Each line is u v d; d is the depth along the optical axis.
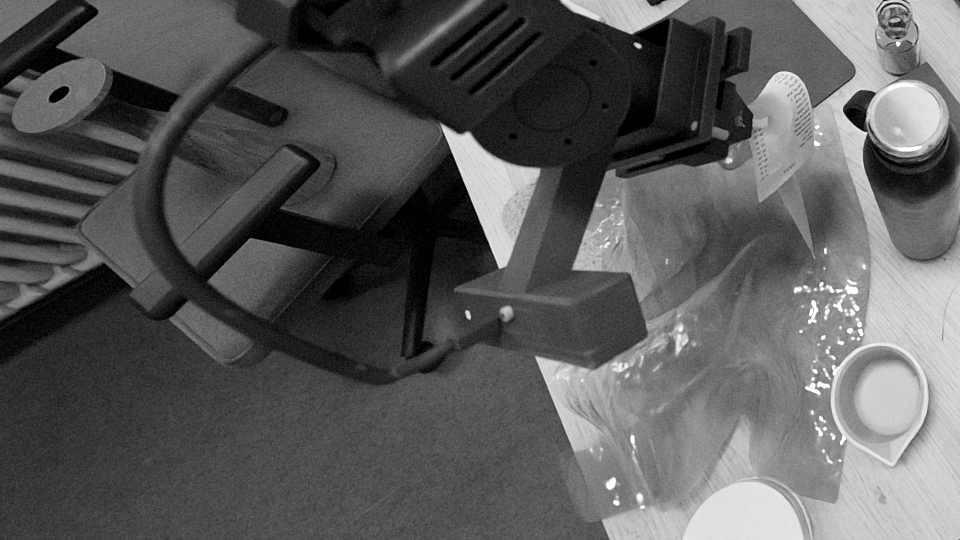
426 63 0.192
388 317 1.350
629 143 0.319
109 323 1.379
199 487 1.216
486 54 0.204
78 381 1.324
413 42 0.191
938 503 0.515
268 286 0.925
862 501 0.519
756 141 0.395
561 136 0.234
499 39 0.212
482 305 0.285
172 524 1.189
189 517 1.193
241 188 0.778
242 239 0.759
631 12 0.772
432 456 1.217
